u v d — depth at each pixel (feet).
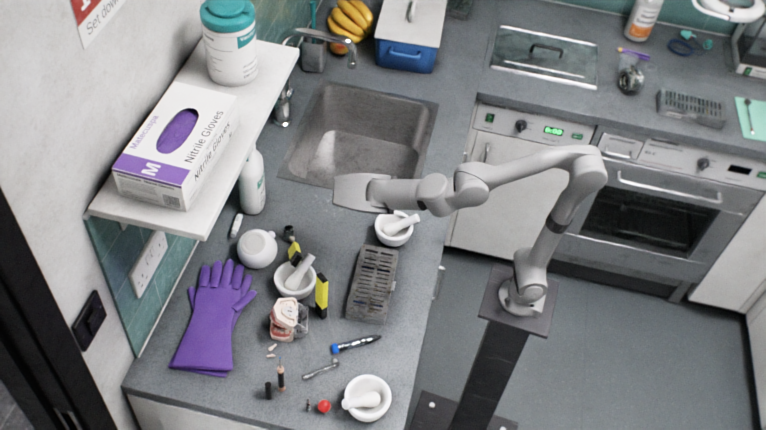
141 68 4.308
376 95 7.340
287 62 4.954
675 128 7.385
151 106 4.560
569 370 8.890
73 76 3.599
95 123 3.916
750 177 7.629
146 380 5.104
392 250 5.907
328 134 7.738
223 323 5.385
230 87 4.736
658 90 7.773
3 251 3.283
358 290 5.622
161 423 5.387
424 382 8.617
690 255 8.714
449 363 8.812
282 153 6.678
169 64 4.686
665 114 7.496
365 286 5.652
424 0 7.810
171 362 5.191
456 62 7.794
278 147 6.725
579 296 9.636
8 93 3.124
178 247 5.530
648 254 8.852
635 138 7.581
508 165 4.530
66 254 3.921
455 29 8.190
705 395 8.823
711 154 7.518
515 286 5.445
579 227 8.766
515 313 5.560
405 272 5.910
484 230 9.189
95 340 4.512
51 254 3.768
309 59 7.354
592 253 9.063
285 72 4.883
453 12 8.276
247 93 4.711
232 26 4.373
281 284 5.638
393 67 7.602
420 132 7.507
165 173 3.897
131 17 4.049
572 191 4.599
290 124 6.941
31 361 3.992
